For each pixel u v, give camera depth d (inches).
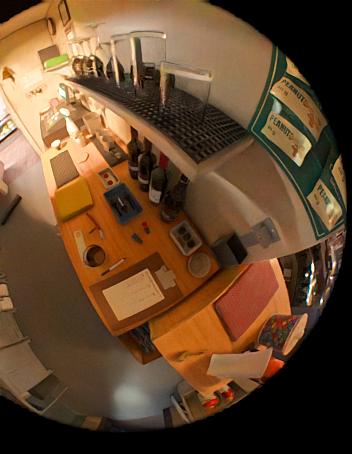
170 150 6.23
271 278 11.18
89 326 44.81
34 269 56.93
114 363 35.39
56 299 50.51
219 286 14.78
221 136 6.28
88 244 23.30
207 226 18.87
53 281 54.18
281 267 37.79
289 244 5.70
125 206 24.16
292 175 4.23
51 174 31.11
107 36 9.03
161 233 22.87
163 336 11.59
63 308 48.64
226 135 6.27
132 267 21.00
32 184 79.59
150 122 6.84
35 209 71.11
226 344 8.94
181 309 16.16
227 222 14.18
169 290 18.83
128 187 27.10
